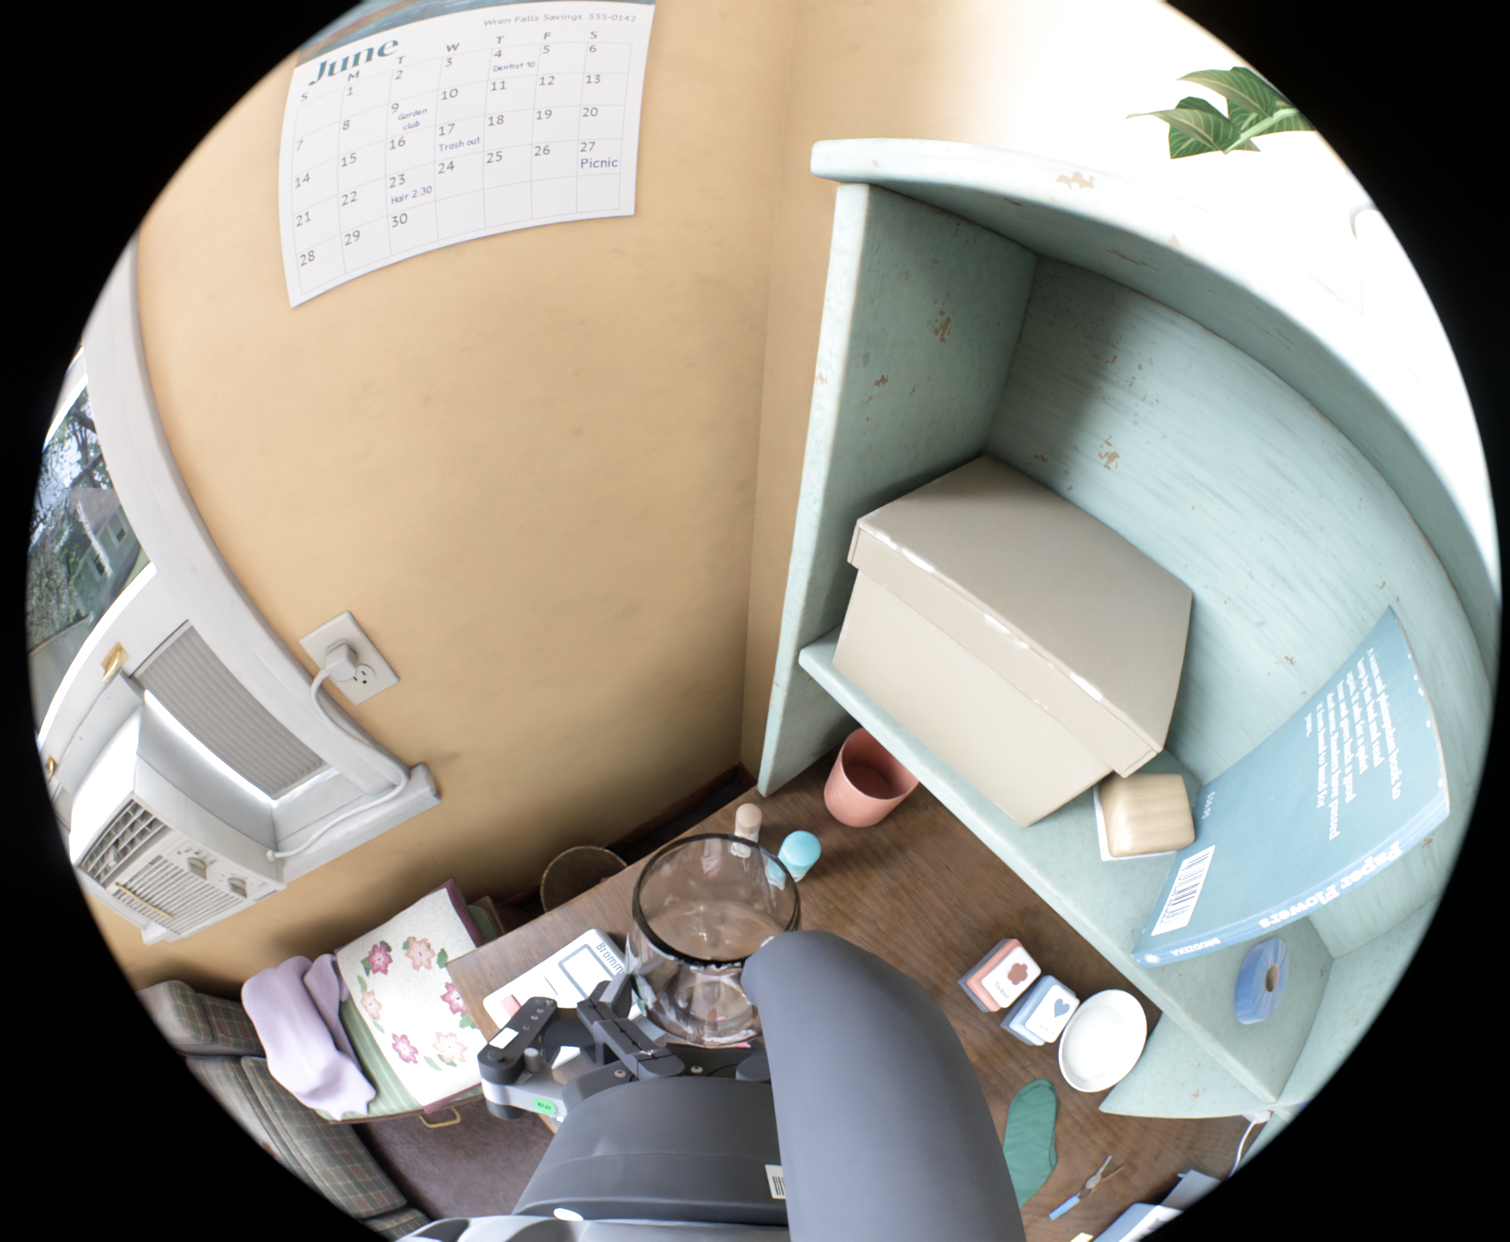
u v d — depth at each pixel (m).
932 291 0.154
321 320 0.165
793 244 0.346
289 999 0.249
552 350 0.315
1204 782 0.212
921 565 0.183
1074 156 0.130
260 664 0.245
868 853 0.445
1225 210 0.077
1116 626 0.165
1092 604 0.173
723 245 0.335
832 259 0.132
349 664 0.312
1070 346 0.196
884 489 0.231
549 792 0.718
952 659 0.198
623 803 0.930
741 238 0.339
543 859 0.862
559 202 0.223
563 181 0.211
